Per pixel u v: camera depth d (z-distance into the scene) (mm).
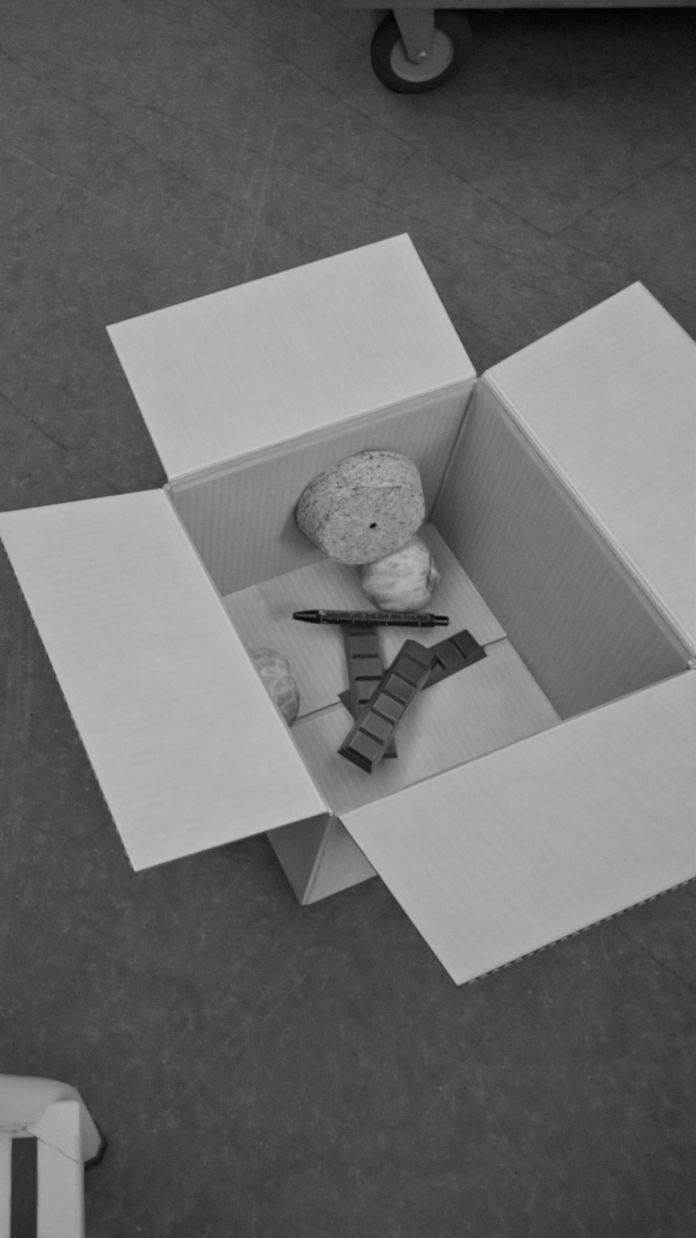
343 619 905
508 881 596
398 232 1196
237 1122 741
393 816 645
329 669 911
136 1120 742
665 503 747
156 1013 777
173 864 833
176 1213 714
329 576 958
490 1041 766
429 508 968
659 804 621
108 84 1338
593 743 665
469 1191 718
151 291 1153
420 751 872
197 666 691
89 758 634
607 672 803
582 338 813
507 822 628
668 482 751
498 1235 706
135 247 1189
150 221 1210
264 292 834
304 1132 737
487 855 612
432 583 905
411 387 825
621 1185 720
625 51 1360
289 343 825
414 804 650
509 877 598
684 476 749
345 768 865
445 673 903
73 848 840
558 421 795
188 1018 775
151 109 1312
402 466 851
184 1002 781
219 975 790
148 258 1179
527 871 599
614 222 1199
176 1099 749
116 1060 762
